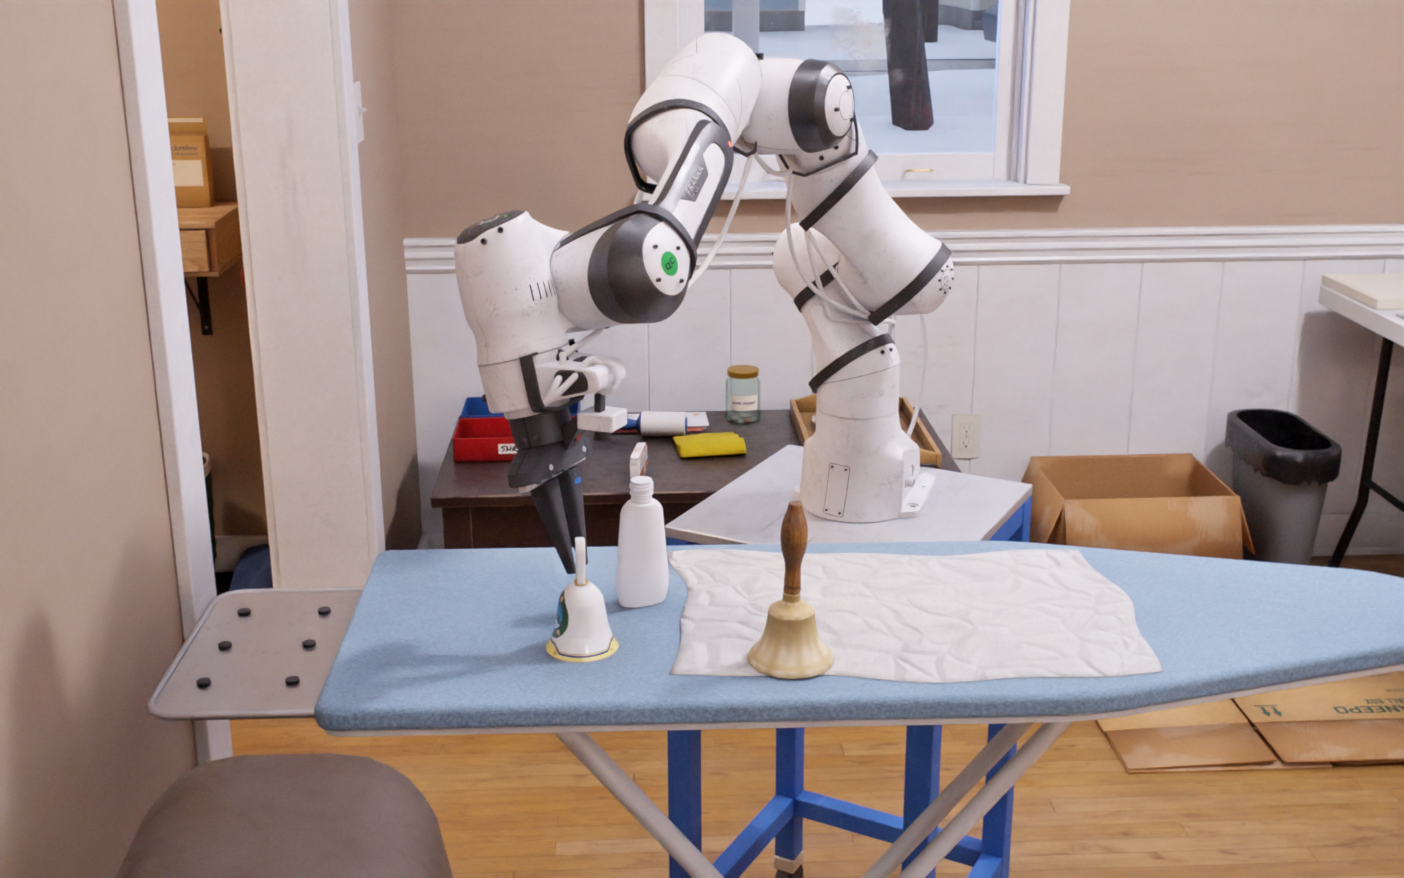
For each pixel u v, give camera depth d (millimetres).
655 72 3524
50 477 1394
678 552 1695
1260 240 3693
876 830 2389
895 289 1898
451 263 3629
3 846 1277
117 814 1557
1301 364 3800
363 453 2993
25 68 1354
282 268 2878
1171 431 3836
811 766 2940
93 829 1488
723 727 1379
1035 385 3786
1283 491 3484
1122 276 3716
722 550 1701
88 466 1492
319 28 2757
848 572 1642
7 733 1289
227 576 3798
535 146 3578
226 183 3571
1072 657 1445
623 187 3614
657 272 1380
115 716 1556
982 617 1533
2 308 1295
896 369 1995
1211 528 3469
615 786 1583
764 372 3746
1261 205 3693
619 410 1407
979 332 3741
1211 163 3658
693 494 3117
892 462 2010
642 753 2992
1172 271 3718
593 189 3612
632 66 3535
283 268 2878
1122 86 3597
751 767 2938
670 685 1394
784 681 1402
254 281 2883
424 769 2939
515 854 2663
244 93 2784
